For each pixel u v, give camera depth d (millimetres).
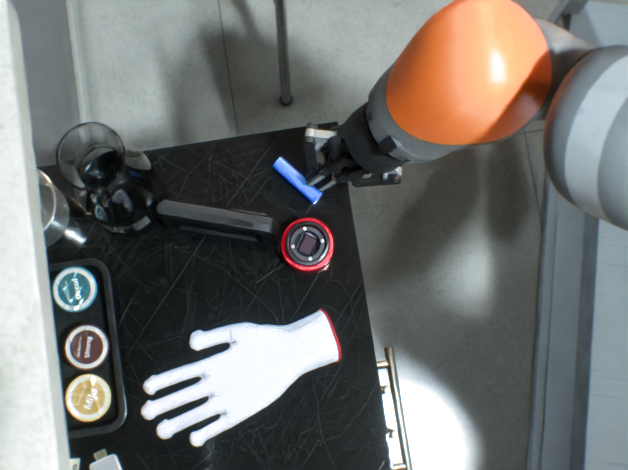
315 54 2205
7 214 715
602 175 777
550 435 1874
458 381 2104
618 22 1991
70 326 1215
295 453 1199
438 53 906
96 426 1181
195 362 1204
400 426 1310
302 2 2222
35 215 731
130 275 1228
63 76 1992
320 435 1202
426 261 2140
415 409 2095
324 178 1184
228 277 1228
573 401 1881
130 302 1223
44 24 1884
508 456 2083
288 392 1209
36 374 699
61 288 1191
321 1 2222
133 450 1198
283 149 1252
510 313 2126
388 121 1002
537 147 2178
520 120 934
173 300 1224
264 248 1234
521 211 2158
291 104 2188
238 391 1190
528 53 896
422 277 2135
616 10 1995
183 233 1236
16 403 696
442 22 905
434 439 2087
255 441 1200
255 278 1228
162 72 2196
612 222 811
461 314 2125
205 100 2188
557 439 1873
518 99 902
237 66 2199
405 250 2144
